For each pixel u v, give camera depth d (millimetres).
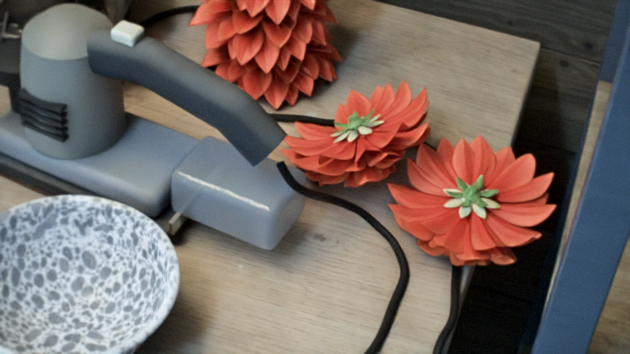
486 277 1360
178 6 1072
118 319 779
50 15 806
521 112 1008
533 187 859
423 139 877
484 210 841
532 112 1186
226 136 778
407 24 1076
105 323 777
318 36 956
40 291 786
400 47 1047
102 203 782
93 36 795
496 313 1394
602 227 675
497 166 883
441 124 967
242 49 933
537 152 1217
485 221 840
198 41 1031
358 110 921
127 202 832
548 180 856
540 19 1112
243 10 941
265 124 774
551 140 1201
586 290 712
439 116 975
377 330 793
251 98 777
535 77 1157
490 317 1401
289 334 785
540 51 1135
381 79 1008
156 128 875
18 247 778
